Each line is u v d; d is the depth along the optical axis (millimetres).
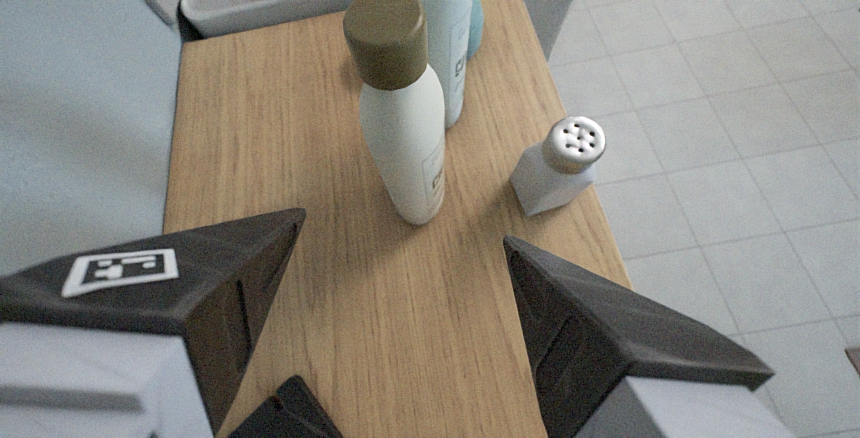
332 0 400
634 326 56
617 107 1282
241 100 372
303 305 290
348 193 321
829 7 1341
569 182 234
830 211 1083
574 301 64
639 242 1107
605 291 70
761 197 1118
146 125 336
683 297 1040
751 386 52
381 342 273
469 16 223
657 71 1318
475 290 280
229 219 324
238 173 341
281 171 337
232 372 60
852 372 935
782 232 1075
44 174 236
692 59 1321
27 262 217
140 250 55
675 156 1195
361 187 322
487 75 352
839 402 916
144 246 57
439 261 291
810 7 1350
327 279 295
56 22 265
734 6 1387
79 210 256
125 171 302
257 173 338
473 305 276
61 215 242
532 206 273
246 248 63
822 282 1017
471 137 329
